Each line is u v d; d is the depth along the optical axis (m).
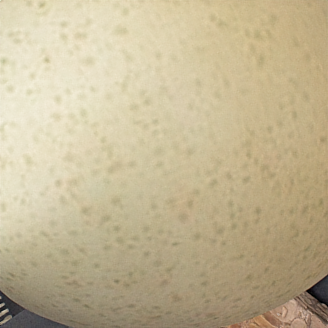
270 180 0.137
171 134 0.132
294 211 0.142
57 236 0.137
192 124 0.132
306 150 0.139
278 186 0.138
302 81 0.137
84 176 0.133
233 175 0.135
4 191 0.136
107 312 0.148
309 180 0.141
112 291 0.143
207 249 0.139
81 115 0.131
